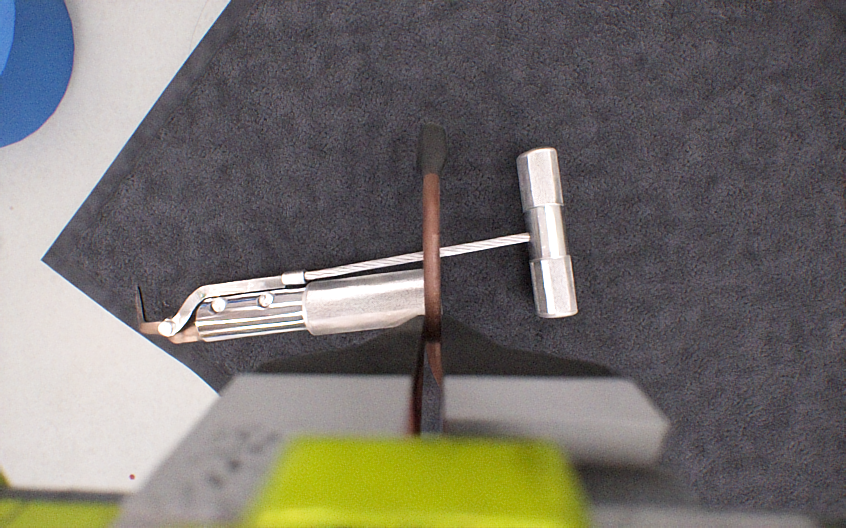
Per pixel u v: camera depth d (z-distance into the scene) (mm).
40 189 173
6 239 175
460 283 161
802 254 153
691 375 158
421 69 157
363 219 162
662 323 157
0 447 181
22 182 173
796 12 148
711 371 157
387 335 99
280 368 75
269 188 163
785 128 151
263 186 163
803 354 155
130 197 166
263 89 161
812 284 153
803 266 153
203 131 163
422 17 156
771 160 152
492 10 154
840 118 150
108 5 167
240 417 58
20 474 181
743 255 154
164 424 176
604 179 155
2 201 174
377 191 161
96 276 169
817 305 154
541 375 70
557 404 59
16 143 172
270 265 165
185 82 163
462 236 160
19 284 176
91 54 168
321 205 162
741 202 153
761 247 154
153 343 169
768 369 156
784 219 153
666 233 155
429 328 118
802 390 156
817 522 53
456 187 159
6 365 178
